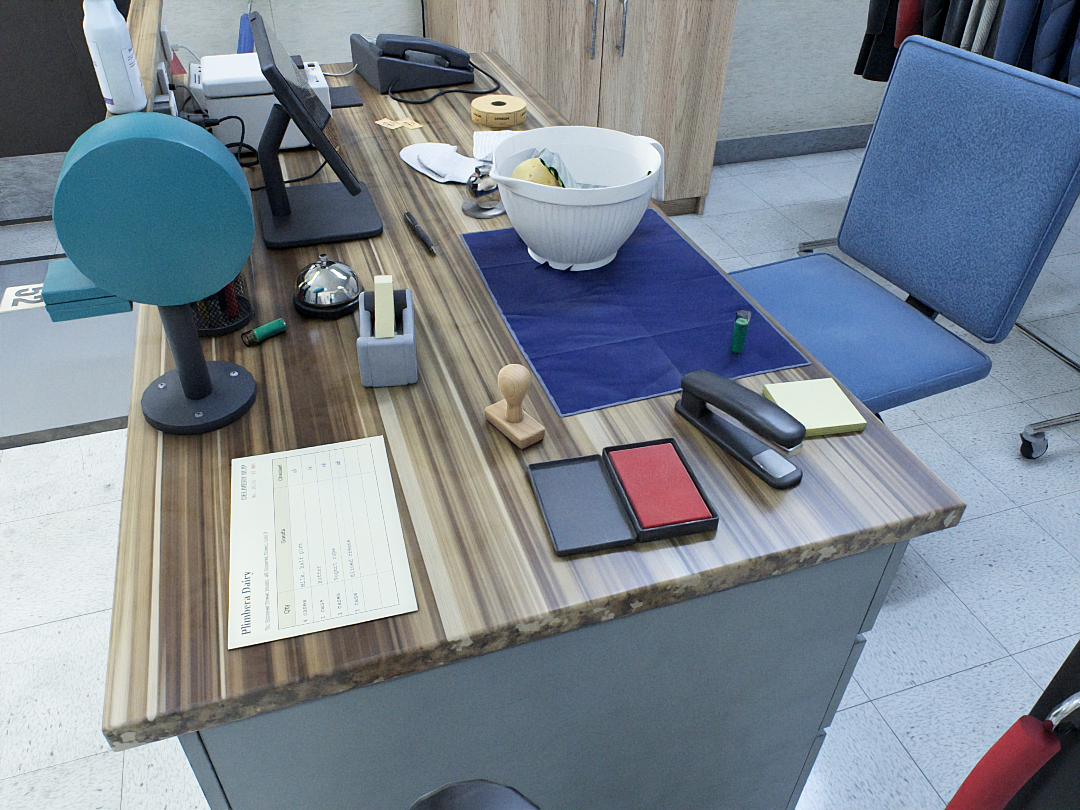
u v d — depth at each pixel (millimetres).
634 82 2578
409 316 904
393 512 720
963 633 1553
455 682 687
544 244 1032
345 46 2646
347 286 964
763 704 892
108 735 560
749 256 2733
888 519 725
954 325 2415
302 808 725
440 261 1084
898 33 2061
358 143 1411
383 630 624
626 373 891
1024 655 1517
